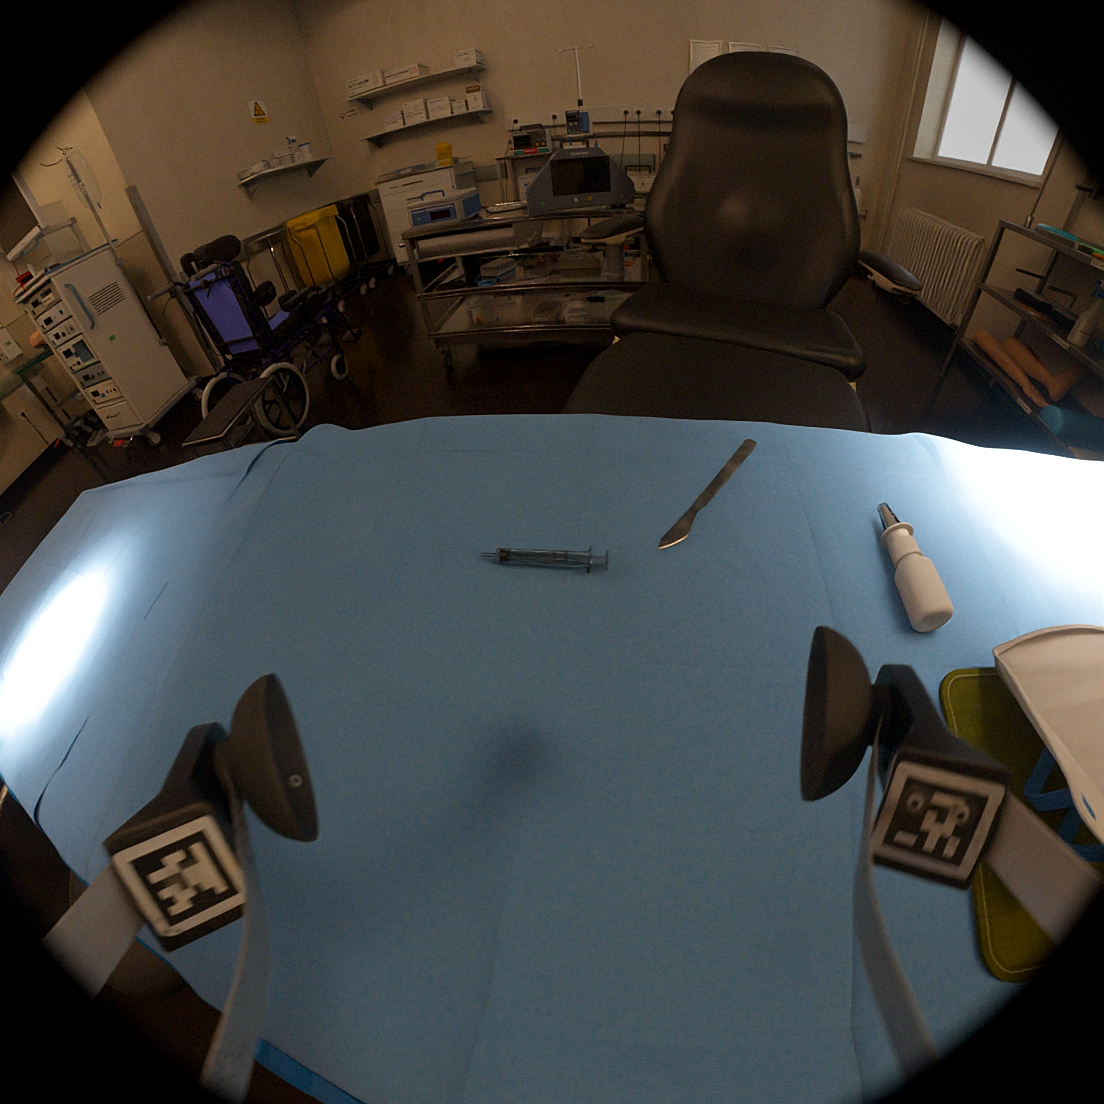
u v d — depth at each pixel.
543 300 2.071
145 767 0.215
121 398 1.839
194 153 1.697
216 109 1.700
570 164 1.343
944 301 1.927
